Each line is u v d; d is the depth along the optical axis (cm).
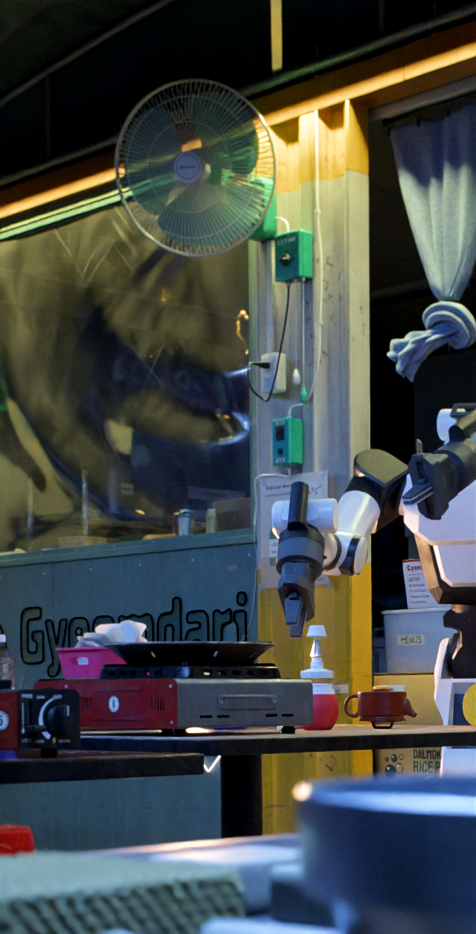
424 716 490.0
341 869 31.1
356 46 481.7
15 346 745.7
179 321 780.6
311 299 503.1
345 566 343.3
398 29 470.9
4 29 543.5
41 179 594.0
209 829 539.0
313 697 296.3
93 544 608.8
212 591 537.2
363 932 31.9
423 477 307.2
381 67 483.1
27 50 563.6
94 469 776.8
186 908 50.3
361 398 495.7
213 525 569.2
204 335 811.2
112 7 541.2
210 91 487.9
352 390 493.0
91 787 580.4
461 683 363.4
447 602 366.2
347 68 492.3
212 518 569.2
